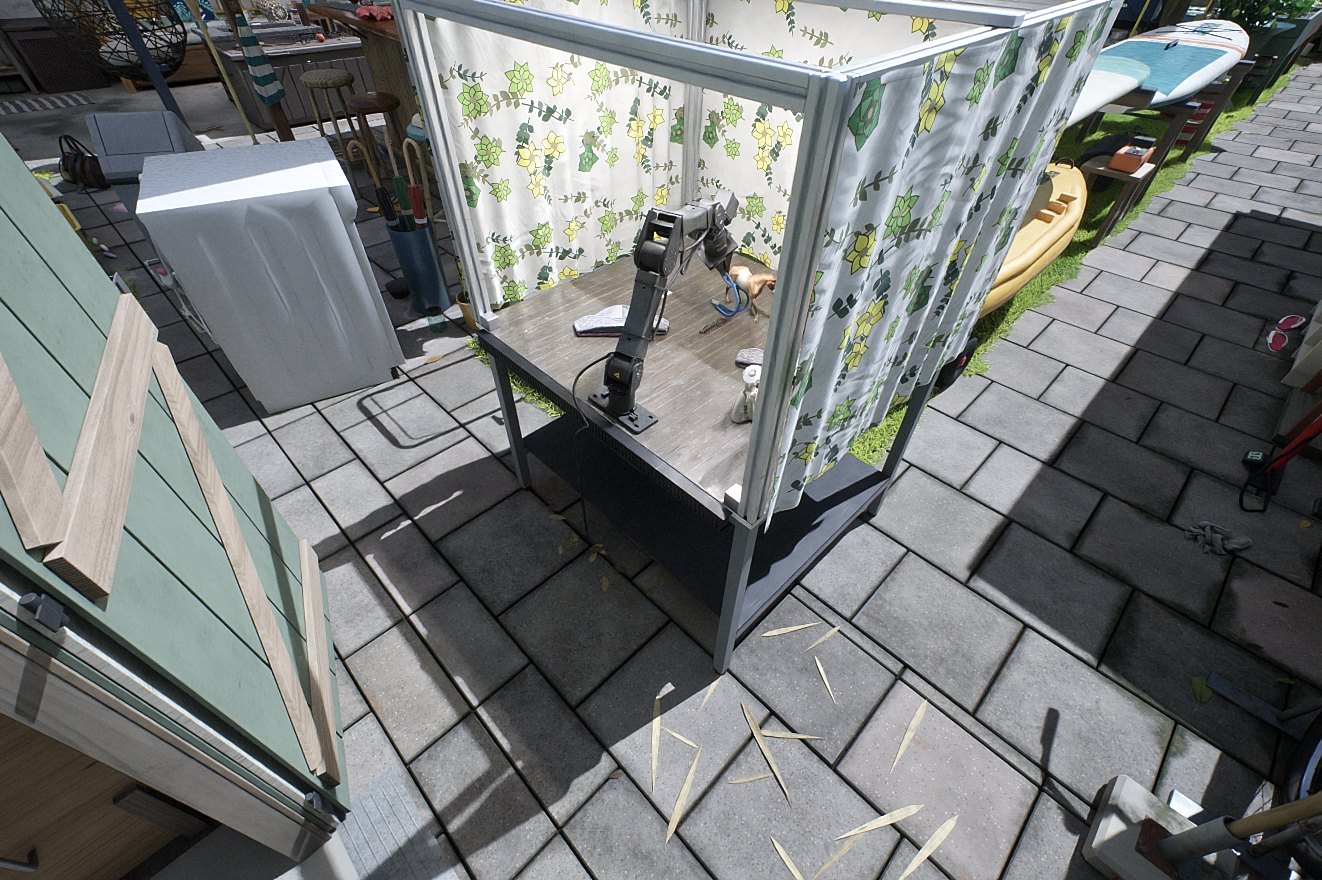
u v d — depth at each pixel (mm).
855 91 622
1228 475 2328
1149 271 3586
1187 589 1943
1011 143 1054
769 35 1617
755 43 1648
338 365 2530
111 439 908
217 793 1066
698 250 1602
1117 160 3532
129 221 3880
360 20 3580
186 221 1975
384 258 3581
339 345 2479
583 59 1561
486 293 1643
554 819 1437
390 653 1738
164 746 935
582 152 1689
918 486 2260
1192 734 1611
